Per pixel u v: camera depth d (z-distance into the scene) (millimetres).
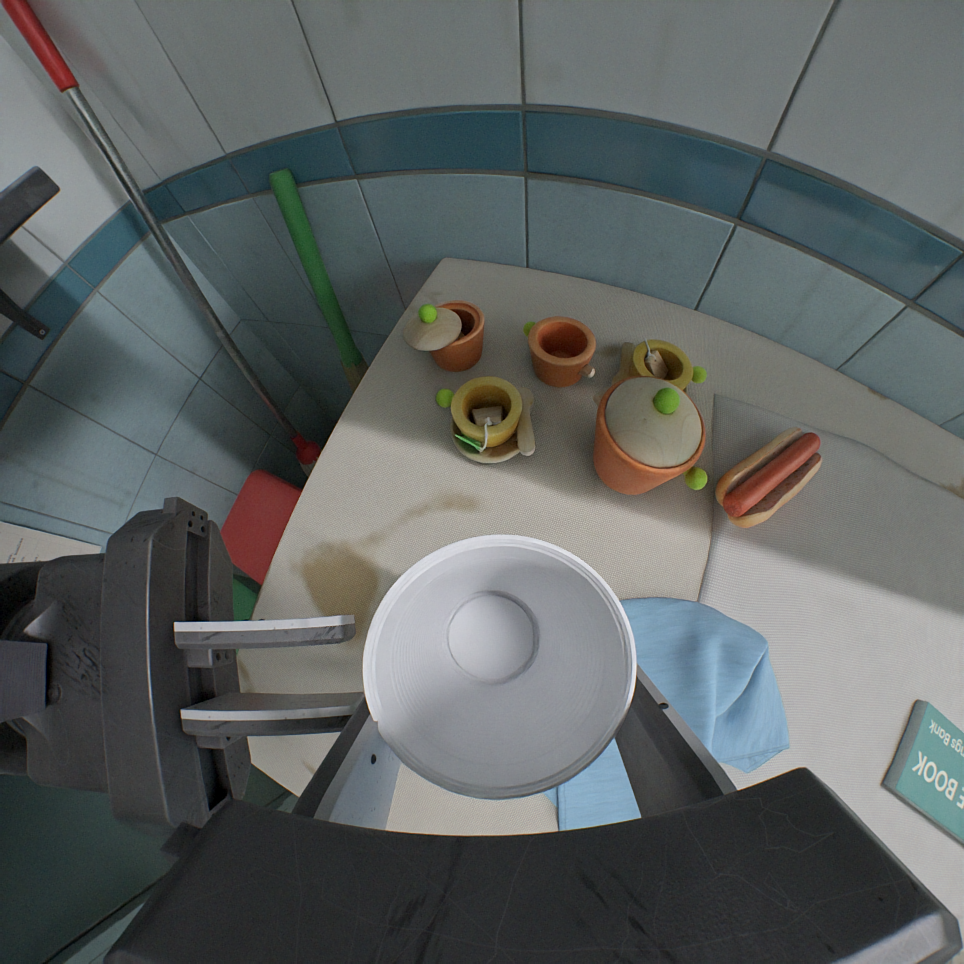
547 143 219
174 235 427
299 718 84
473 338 268
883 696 166
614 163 216
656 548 240
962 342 165
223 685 101
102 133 202
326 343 682
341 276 468
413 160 265
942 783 118
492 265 362
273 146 260
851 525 222
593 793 180
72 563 72
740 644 175
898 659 173
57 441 356
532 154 233
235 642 86
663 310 319
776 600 213
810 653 193
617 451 197
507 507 262
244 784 90
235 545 751
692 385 285
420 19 137
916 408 251
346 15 135
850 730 163
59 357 325
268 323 667
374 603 246
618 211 259
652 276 311
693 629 194
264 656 236
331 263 445
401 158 265
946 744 128
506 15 127
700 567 232
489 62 162
